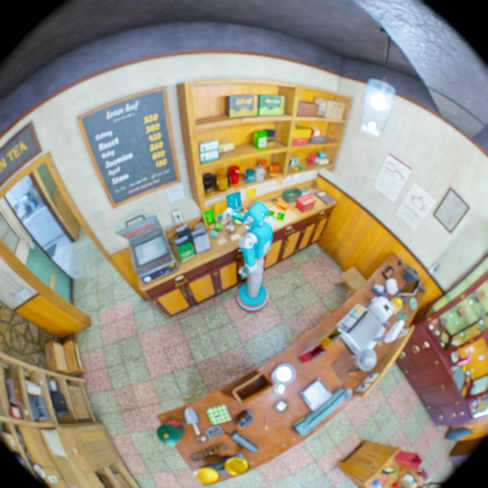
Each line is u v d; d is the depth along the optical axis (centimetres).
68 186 90.3
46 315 135.5
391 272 156.7
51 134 58.4
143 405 145.3
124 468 75.7
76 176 90.4
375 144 144.3
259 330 212.8
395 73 75.8
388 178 149.3
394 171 139.2
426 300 143.8
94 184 103.8
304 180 234.4
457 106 22.6
